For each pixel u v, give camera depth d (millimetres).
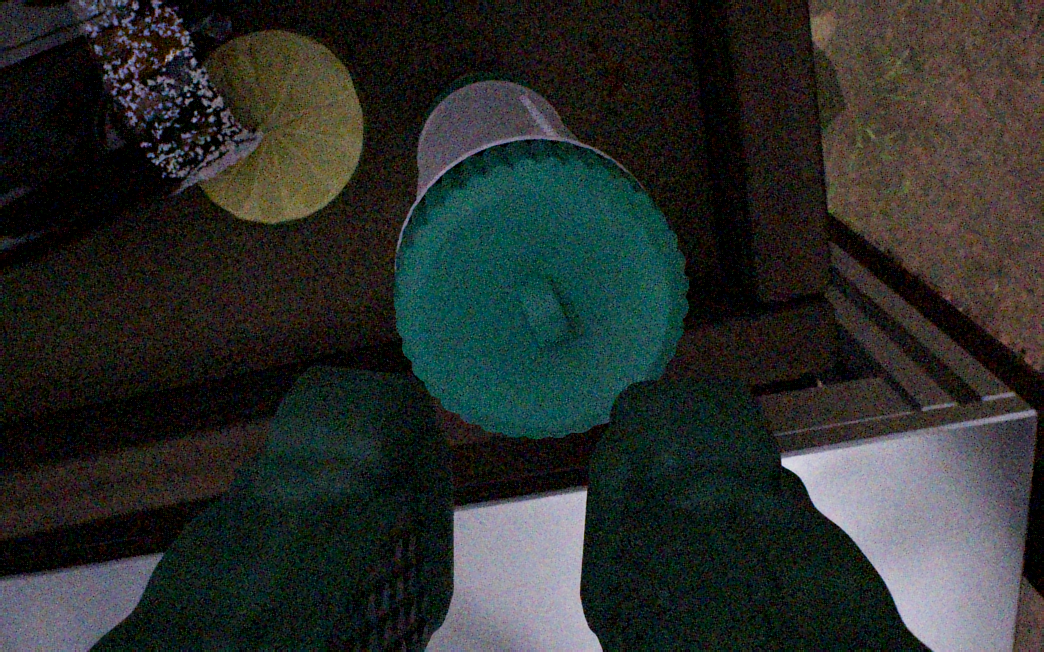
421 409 112
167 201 325
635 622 108
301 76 277
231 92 279
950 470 387
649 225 156
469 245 155
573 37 312
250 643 88
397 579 105
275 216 285
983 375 411
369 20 304
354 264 337
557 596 399
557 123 212
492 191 153
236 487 112
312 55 276
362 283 340
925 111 1117
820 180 299
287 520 105
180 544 102
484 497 384
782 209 301
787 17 279
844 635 93
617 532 112
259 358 349
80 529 411
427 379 165
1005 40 1088
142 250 331
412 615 112
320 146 280
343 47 307
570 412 168
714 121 317
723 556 99
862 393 417
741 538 101
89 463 320
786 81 286
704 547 100
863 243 868
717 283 343
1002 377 573
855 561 101
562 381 165
